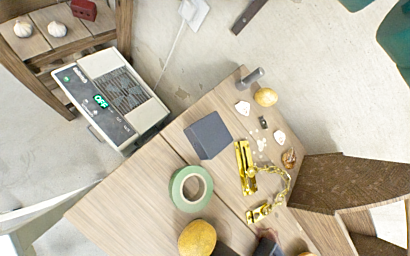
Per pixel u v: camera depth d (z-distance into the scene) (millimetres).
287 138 359
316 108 328
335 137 339
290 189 312
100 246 135
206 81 510
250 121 304
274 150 319
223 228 208
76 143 754
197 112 243
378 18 176
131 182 168
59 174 678
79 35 464
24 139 635
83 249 633
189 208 175
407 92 198
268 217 258
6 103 623
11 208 530
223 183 230
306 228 285
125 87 473
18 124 635
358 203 198
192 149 220
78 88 400
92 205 143
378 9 169
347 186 234
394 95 215
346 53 232
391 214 339
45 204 490
